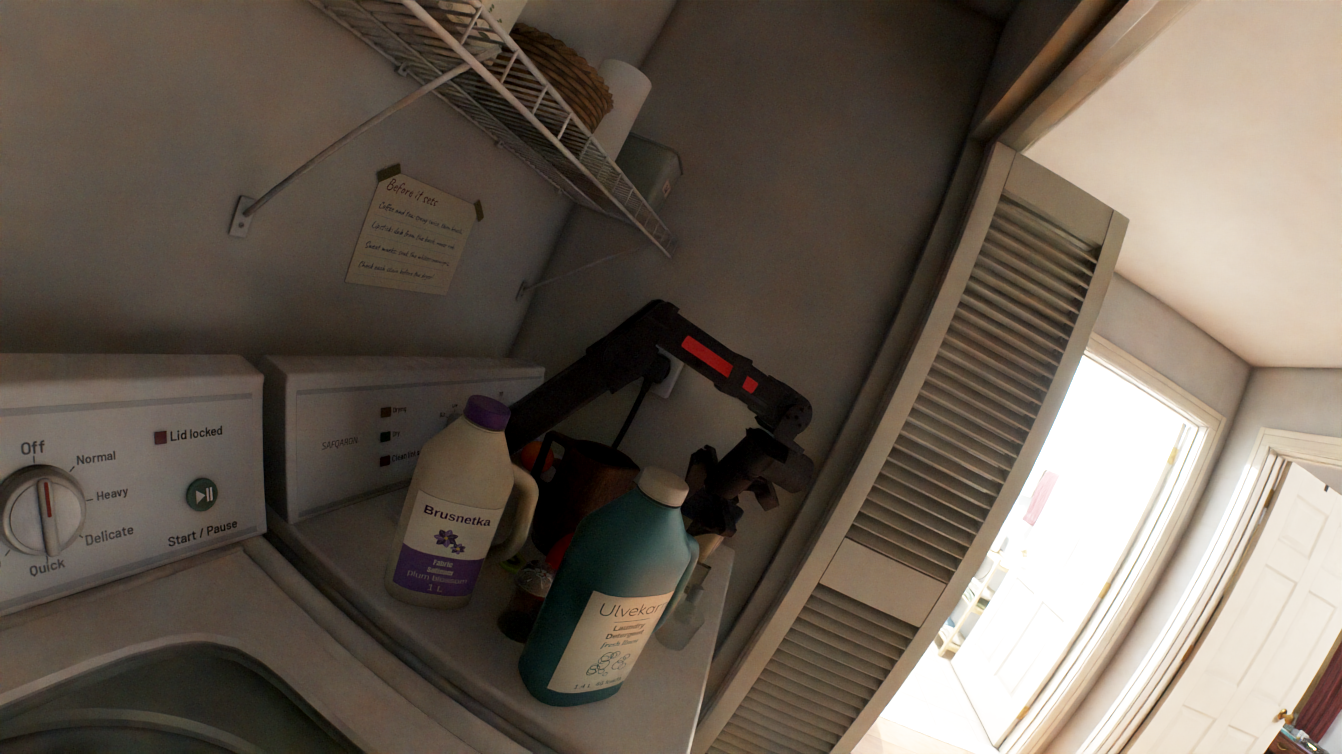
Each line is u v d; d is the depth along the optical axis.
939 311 0.925
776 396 0.663
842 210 1.091
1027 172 0.874
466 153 0.787
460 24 0.378
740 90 1.130
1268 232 0.938
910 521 0.971
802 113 1.101
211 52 0.341
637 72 0.828
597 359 0.603
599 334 1.222
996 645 2.501
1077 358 0.870
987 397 0.934
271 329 0.572
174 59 0.311
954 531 0.945
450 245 0.864
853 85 1.071
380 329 0.788
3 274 0.238
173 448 0.336
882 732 1.907
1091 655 1.785
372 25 0.497
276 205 0.503
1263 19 0.506
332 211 0.590
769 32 1.108
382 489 0.634
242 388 0.410
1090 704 1.741
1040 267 0.926
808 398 1.121
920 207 1.052
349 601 0.457
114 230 0.328
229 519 0.396
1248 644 1.325
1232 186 0.915
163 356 0.349
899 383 0.947
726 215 1.148
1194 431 1.721
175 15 0.290
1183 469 1.720
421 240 0.786
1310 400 1.221
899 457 0.961
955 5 1.002
